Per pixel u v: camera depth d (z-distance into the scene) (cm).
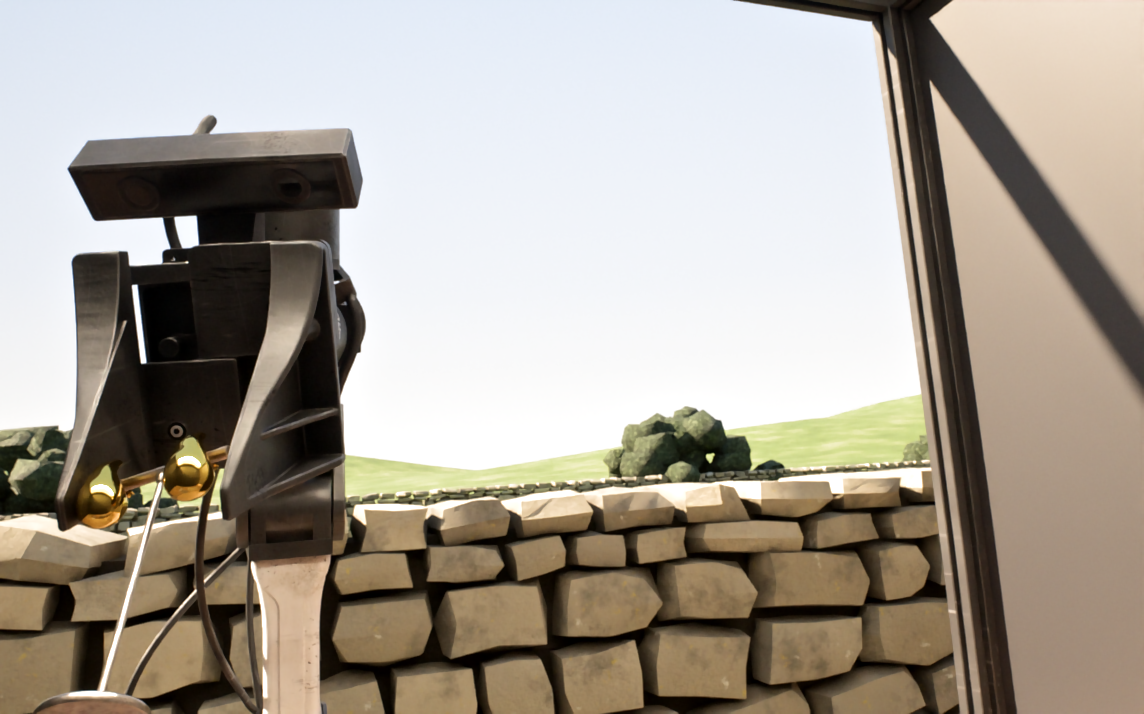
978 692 94.9
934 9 106.9
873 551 203.9
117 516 27.2
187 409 34.2
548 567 173.0
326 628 163.7
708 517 189.7
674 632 180.8
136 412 32.5
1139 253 79.6
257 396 29.4
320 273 32.6
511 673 165.3
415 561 171.8
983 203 99.2
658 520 186.0
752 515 201.0
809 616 198.4
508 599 168.8
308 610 66.8
